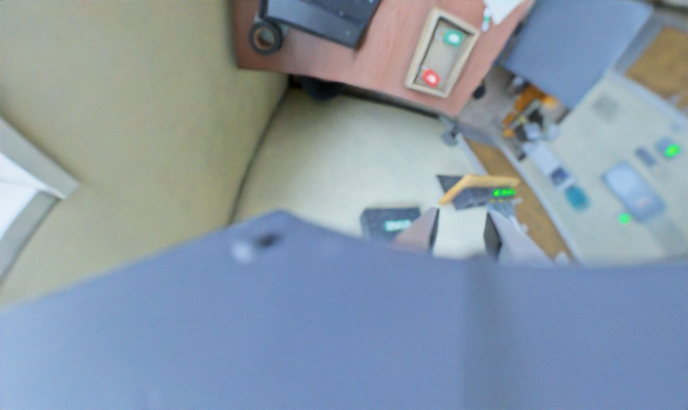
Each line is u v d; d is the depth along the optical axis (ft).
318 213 1.529
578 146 4.971
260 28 0.734
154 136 0.384
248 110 1.348
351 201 1.755
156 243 0.379
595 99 3.982
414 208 1.706
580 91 1.129
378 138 2.721
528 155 7.532
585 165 4.663
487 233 0.236
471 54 1.186
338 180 1.881
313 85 2.953
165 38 0.320
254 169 1.556
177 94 0.472
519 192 3.506
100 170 0.179
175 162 0.519
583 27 0.867
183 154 0.573
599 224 3.848
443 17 0.878
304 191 1.629
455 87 1.452
